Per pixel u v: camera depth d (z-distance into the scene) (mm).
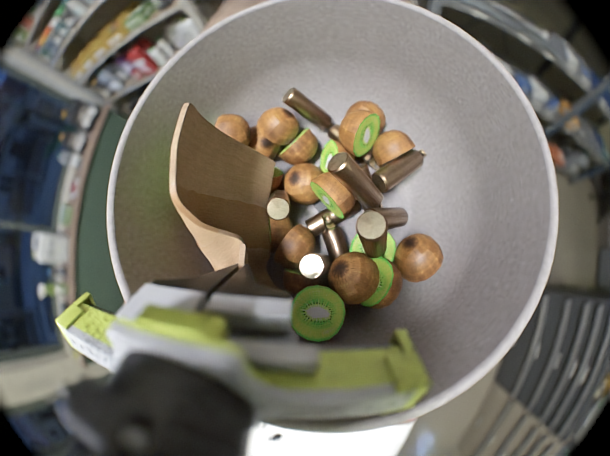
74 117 707
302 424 88
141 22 440
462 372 80
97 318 70
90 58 502
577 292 442
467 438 756
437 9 330
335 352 76
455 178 201
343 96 258
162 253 177
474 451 583
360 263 195
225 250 154
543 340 550
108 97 947
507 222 119
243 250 152
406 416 77
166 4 399
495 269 119
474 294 128
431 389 85
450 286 168
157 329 54
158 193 189
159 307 62
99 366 1064
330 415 60
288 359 63
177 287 96
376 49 173
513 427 415
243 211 210
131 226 149
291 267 242
